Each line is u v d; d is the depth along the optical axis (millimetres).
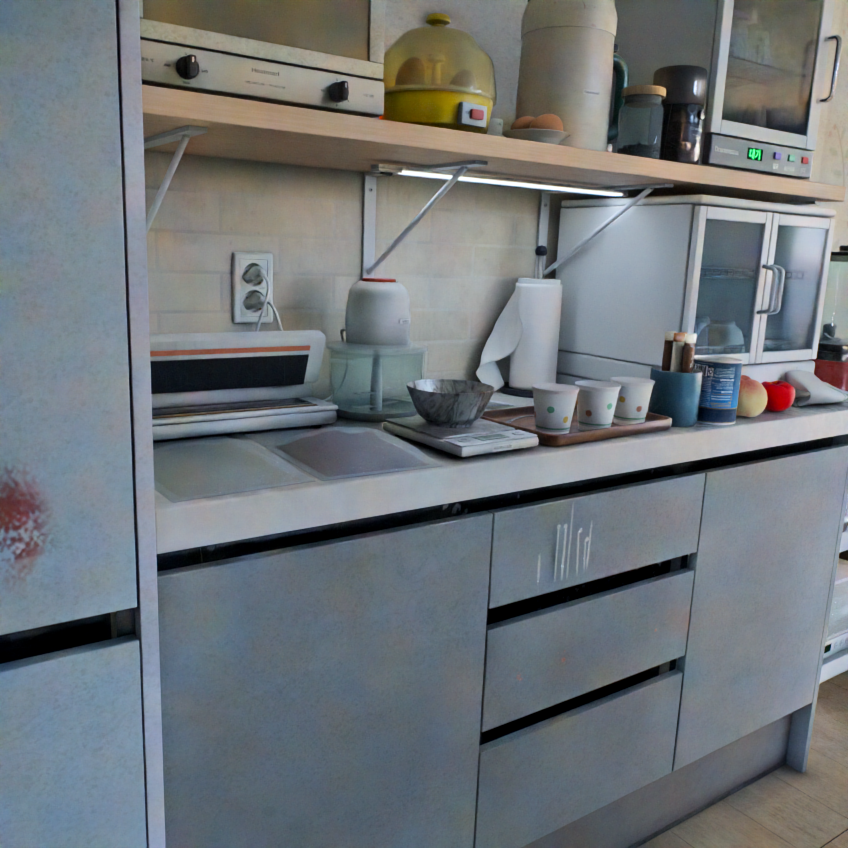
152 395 1230
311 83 1056
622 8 1678
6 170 669
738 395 1478
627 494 1353
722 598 1574
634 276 1594
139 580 801
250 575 982
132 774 836
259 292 1424
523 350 1676
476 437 1184
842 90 2294
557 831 1489
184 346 1193
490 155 1186
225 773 1015
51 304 707
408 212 1568
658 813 1669
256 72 1013
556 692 1347
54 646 807
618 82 1463
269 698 1031
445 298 1656
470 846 1300
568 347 1757
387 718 1149
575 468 1240
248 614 991
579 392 1331
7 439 708
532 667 1302
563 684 1353
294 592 1022
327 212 1472
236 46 992
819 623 1815
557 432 1283
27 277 693
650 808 1649
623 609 1406
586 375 1721
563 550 1290
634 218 1581
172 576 925
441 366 1684
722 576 1559
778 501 1621
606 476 1378
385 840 1192
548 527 1260
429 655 1171
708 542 1511
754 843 1670
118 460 766
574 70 1344
